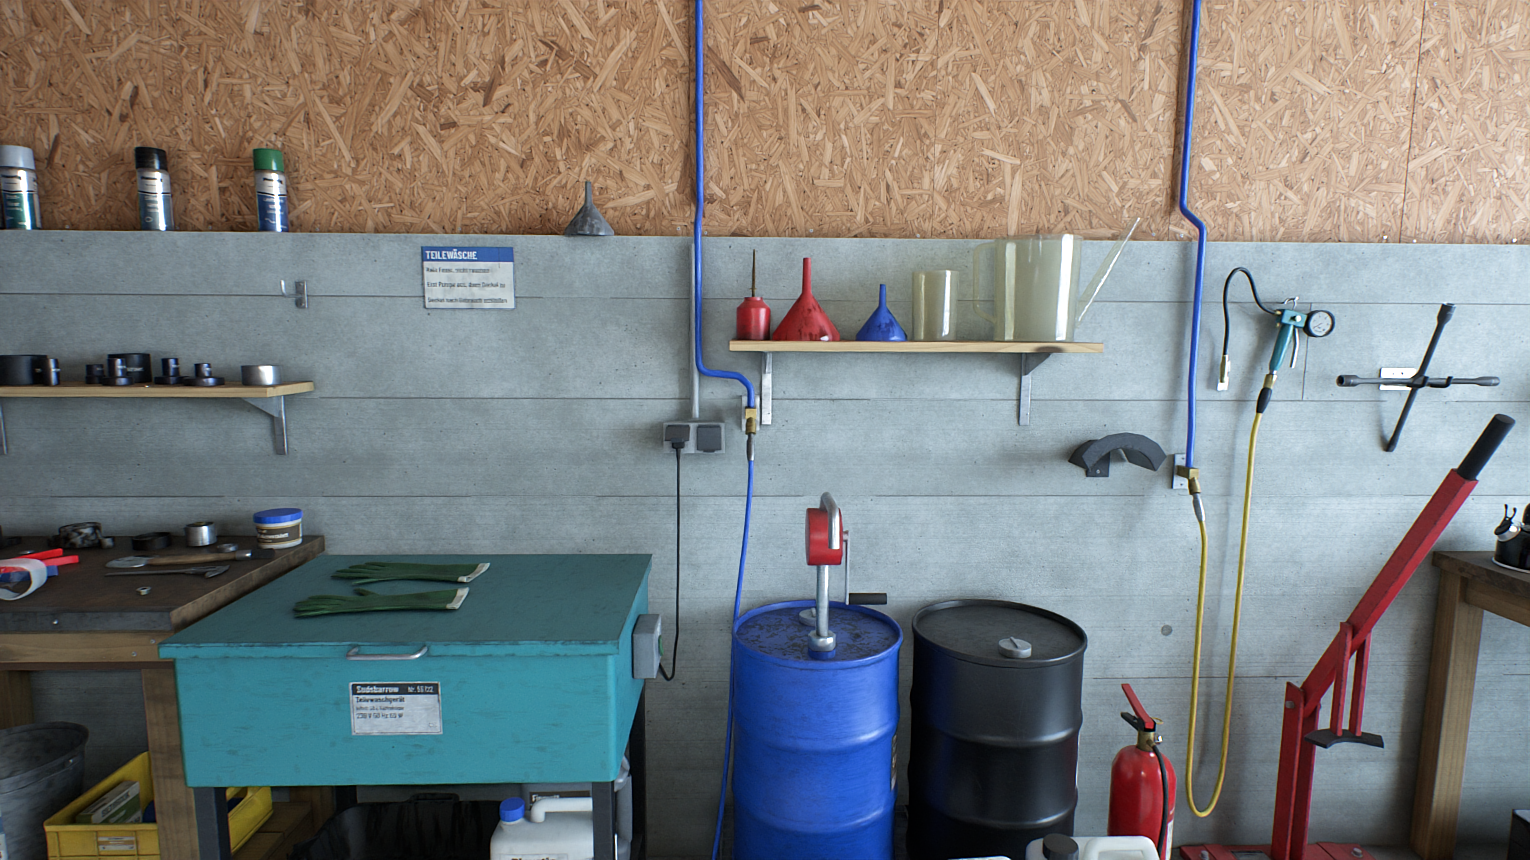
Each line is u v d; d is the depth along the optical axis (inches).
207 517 80.71
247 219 80.85
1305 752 83.46
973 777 70.72
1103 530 83.96
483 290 78.59
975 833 71.24
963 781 71.24
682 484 81.90
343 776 58.03
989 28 80.80
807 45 80.43
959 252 79.72
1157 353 81.75
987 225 83.33
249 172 80.27
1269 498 84.12
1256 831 89.07
